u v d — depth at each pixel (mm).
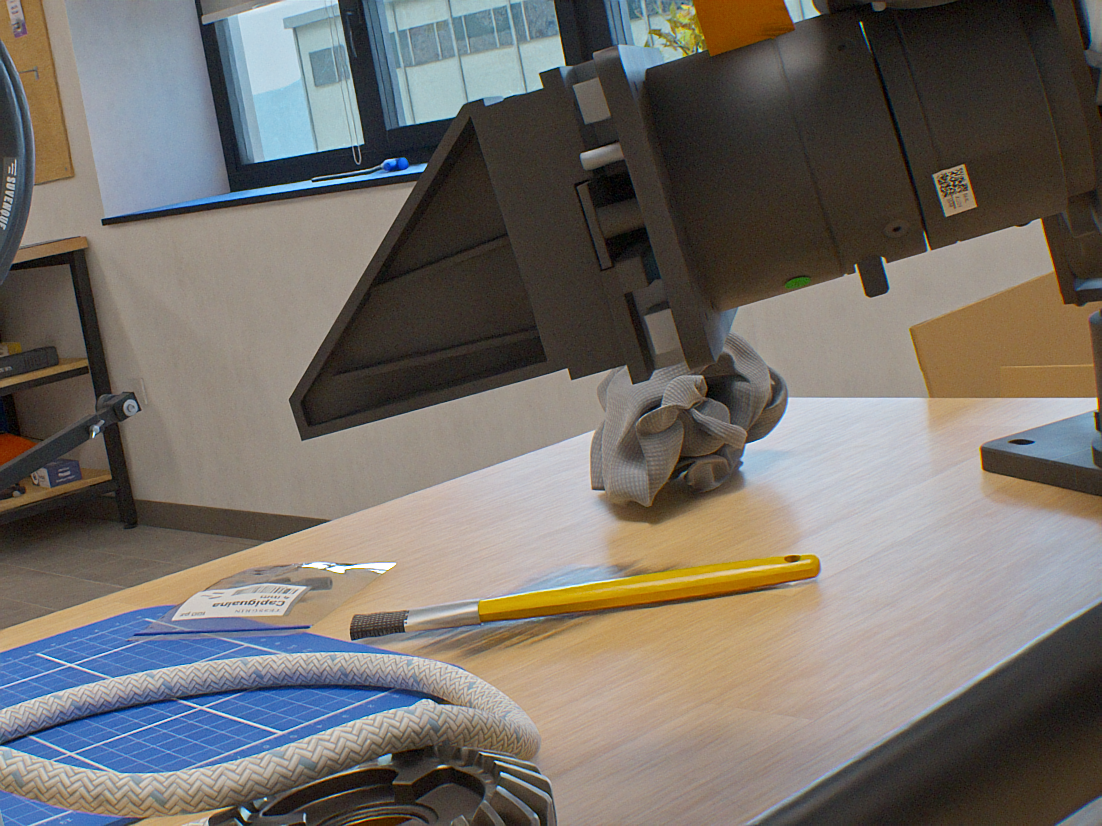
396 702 573
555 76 410
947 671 499
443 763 431
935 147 391
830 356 3326
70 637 733
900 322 3175
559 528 775
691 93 413
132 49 5448
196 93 5575
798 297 3361
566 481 866
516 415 4093
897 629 547
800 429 875
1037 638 369
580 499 822
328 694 595
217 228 4913
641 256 403
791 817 325
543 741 518
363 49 4933
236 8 5353
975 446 762
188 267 5072
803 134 399
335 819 424
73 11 5335
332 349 453
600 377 3847
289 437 4847
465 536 794
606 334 415
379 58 4922
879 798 331
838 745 464
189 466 5296
